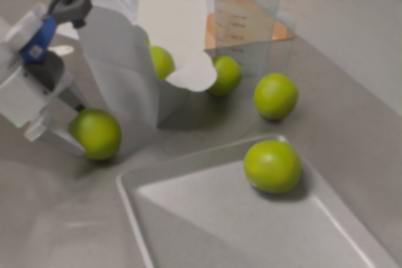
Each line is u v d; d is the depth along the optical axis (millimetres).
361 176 537
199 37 619
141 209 479
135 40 494
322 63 790
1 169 526
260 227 463
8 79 440
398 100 670
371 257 425
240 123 624
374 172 544
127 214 443
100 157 526
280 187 471
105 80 593
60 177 519
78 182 513
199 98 676
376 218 479
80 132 506
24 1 1019
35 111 464
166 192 503
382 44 679
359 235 440
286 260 428
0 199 485
